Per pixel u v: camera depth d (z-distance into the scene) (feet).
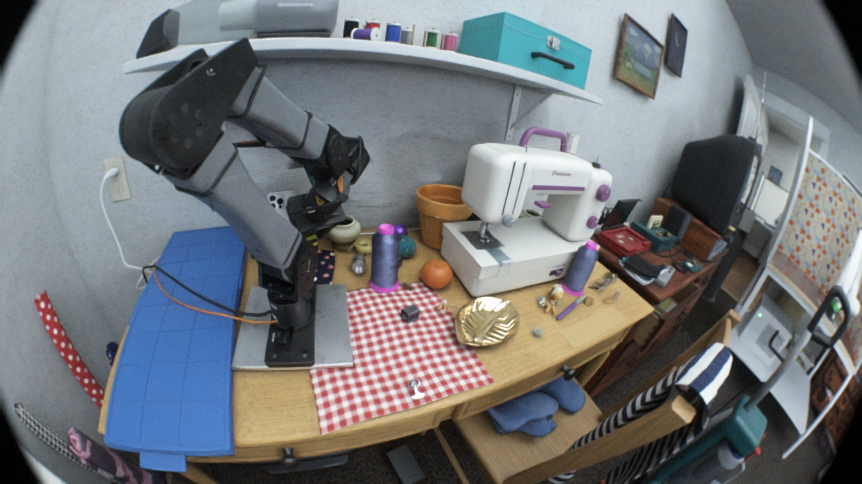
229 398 0.945
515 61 1.630
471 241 1.945
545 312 1.804
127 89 1.165
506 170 1.530
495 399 1.524
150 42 0.810
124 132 0.444
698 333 5.089
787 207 2.765
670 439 0.812
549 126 2.772
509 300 1.819
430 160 2.498
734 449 1.131
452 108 2.315
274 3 0.985
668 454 0.661
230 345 1.168
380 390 1.211
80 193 1.241
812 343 2.847
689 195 3.531
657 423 0.694
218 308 1.340
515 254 1.870
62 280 1.146
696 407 0.837
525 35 1.549
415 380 1.238
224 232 1.965
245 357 1.168
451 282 2.004
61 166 1.012
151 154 0.457
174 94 0.445
